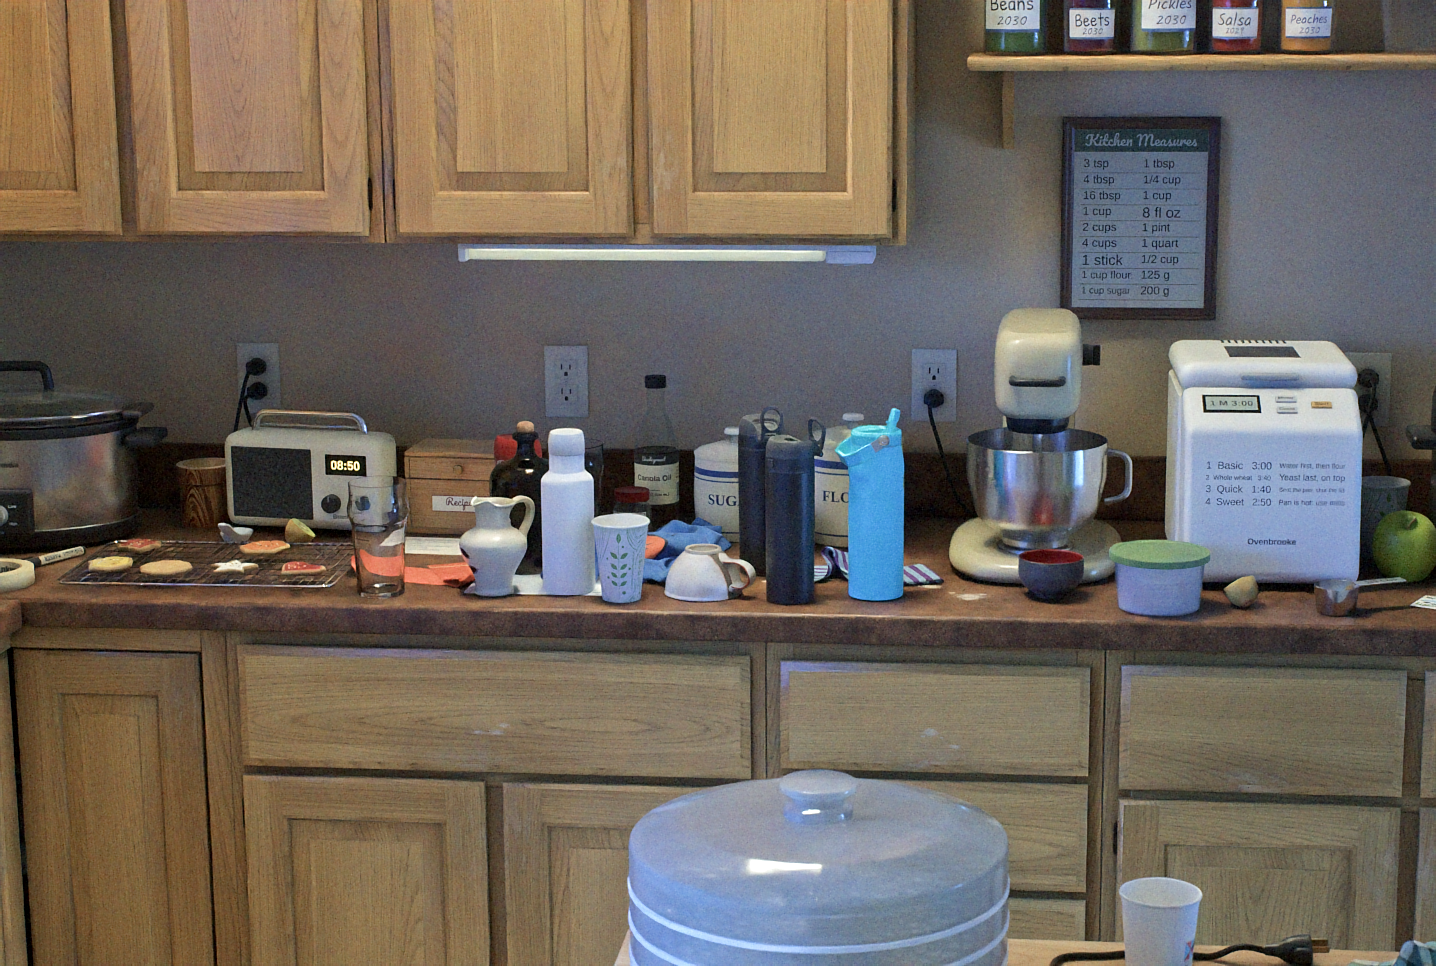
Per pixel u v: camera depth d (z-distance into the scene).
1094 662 3.580
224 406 4.274
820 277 4.123
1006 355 3.691
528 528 3.723
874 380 4.146
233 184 3.870
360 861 3.738
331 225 3.858
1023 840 3.620
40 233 3.913
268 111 3.835
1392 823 3.557
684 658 3.627
